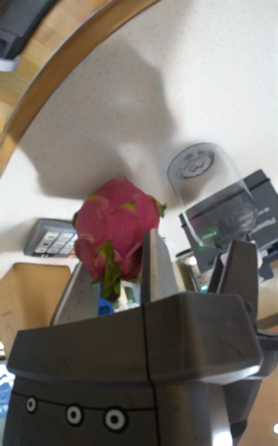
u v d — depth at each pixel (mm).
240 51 74
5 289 298
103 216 114
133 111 108
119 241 109
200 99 109
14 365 54
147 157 154
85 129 110
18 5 218
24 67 565
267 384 1443
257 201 218
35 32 429
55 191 156
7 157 104
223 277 114
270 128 149
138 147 140
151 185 195
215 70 88
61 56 62
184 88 99
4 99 662
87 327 55
